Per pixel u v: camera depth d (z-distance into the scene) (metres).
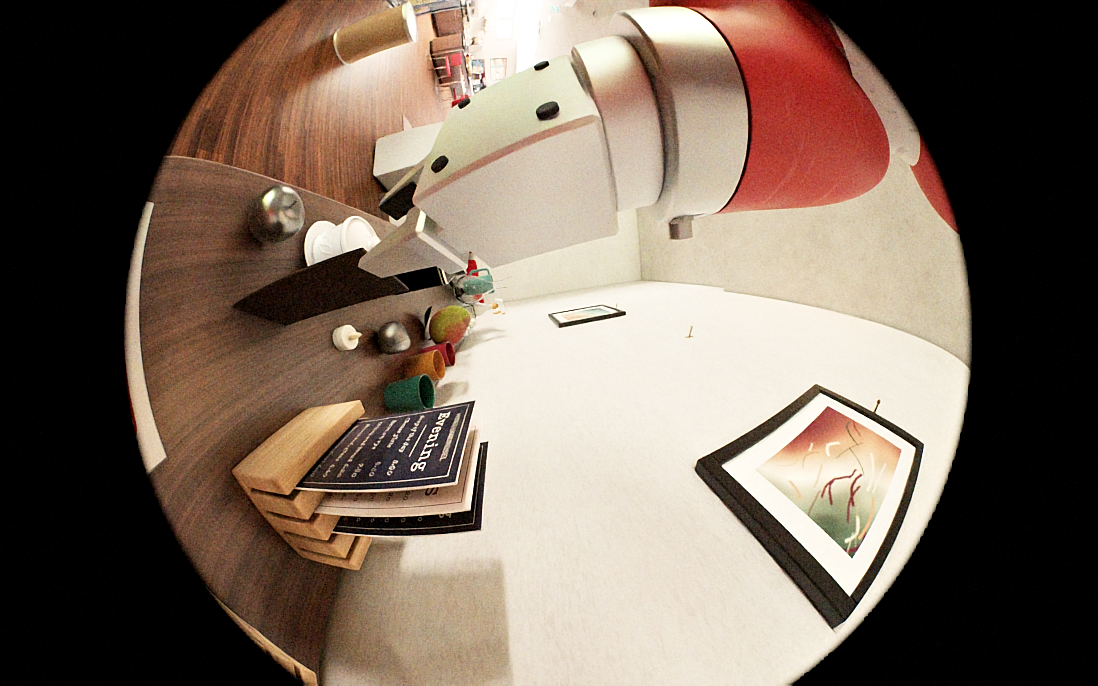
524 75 0.057
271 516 0.083
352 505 0.114
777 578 0.089
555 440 0.358
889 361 0.236
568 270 2.337
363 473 0.118
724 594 0.103
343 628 0.071
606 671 0.069
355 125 1.211
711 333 0.683
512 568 0.175
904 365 0.185
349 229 0.227
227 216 0.082
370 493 0.128
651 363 0.562
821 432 0.202
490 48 4.770
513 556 0.188
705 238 1.499
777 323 0.653
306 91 0.549
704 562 0.141
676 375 0.485
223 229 0.081
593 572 0.162
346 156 1.184
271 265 0.152
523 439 0.371
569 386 0.521
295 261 0.190
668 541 0.175
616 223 0.072
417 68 2.457
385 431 0.168
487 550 0.195
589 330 0.924
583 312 1.206
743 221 1.039
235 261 0.103
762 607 0.072
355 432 0.168
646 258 2.336
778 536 0.118
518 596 0.146
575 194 0.059
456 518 0.134
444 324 0.568
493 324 1.328
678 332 0.743
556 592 0.148
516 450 0.347
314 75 0.535
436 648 0.087
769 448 0.224
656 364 0.552
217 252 0.079
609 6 1.089
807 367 0.372
